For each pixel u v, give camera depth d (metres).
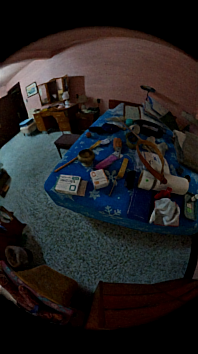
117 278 0.628
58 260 0.743
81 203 0.554
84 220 1.055
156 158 0.647
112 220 0.649
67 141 1.271
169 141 0.962
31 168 1.555
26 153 1.847
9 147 2.183
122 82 1.157
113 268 0.715
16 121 2.457
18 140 2.374
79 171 0.662
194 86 0.470
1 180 1.197
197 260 0.400
